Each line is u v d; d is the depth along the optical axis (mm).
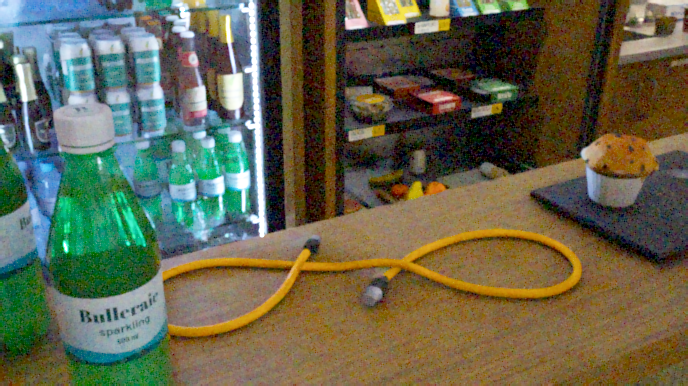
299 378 540
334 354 566
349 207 2385
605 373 566
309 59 1857
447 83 2635
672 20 2705
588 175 786
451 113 2367
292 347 574
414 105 2453
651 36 2712
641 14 3093
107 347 432
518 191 850
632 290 654
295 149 1849
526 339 586
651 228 735
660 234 723
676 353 608
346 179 2728
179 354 566
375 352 569
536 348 575
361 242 733
